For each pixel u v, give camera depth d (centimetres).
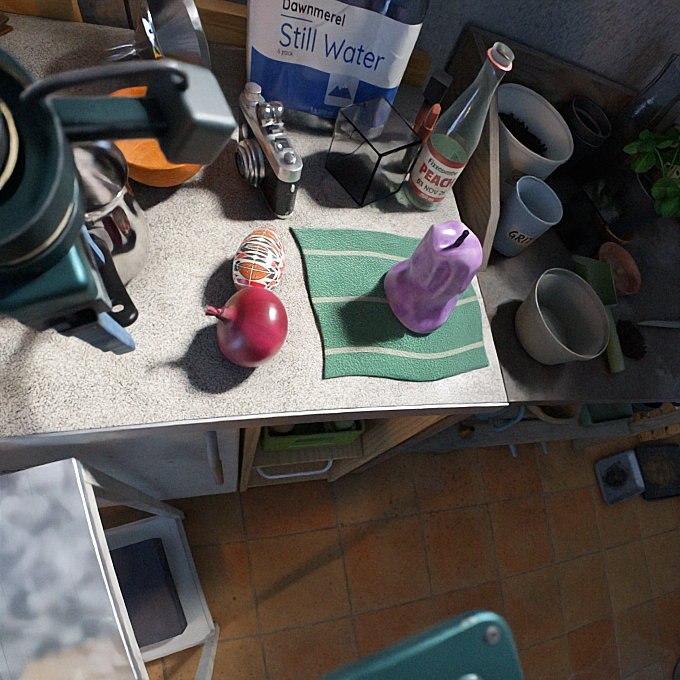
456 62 49.6
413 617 134.5
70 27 37.8
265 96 39.9
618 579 165.7
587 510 165.4
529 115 54.6
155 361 35.7
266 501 126.0
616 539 168.6
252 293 32.5
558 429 126.8
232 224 40.0
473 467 150.2
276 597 122.5
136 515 114.0
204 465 68.6
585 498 166.0
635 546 171.9
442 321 42.8
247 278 35.0
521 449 158.6
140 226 31.4
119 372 34.6
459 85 49.9
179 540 102.8
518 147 48.9
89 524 35.1
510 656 9.4
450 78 41.4
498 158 47.6
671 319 68.1
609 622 160.8
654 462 183.2
